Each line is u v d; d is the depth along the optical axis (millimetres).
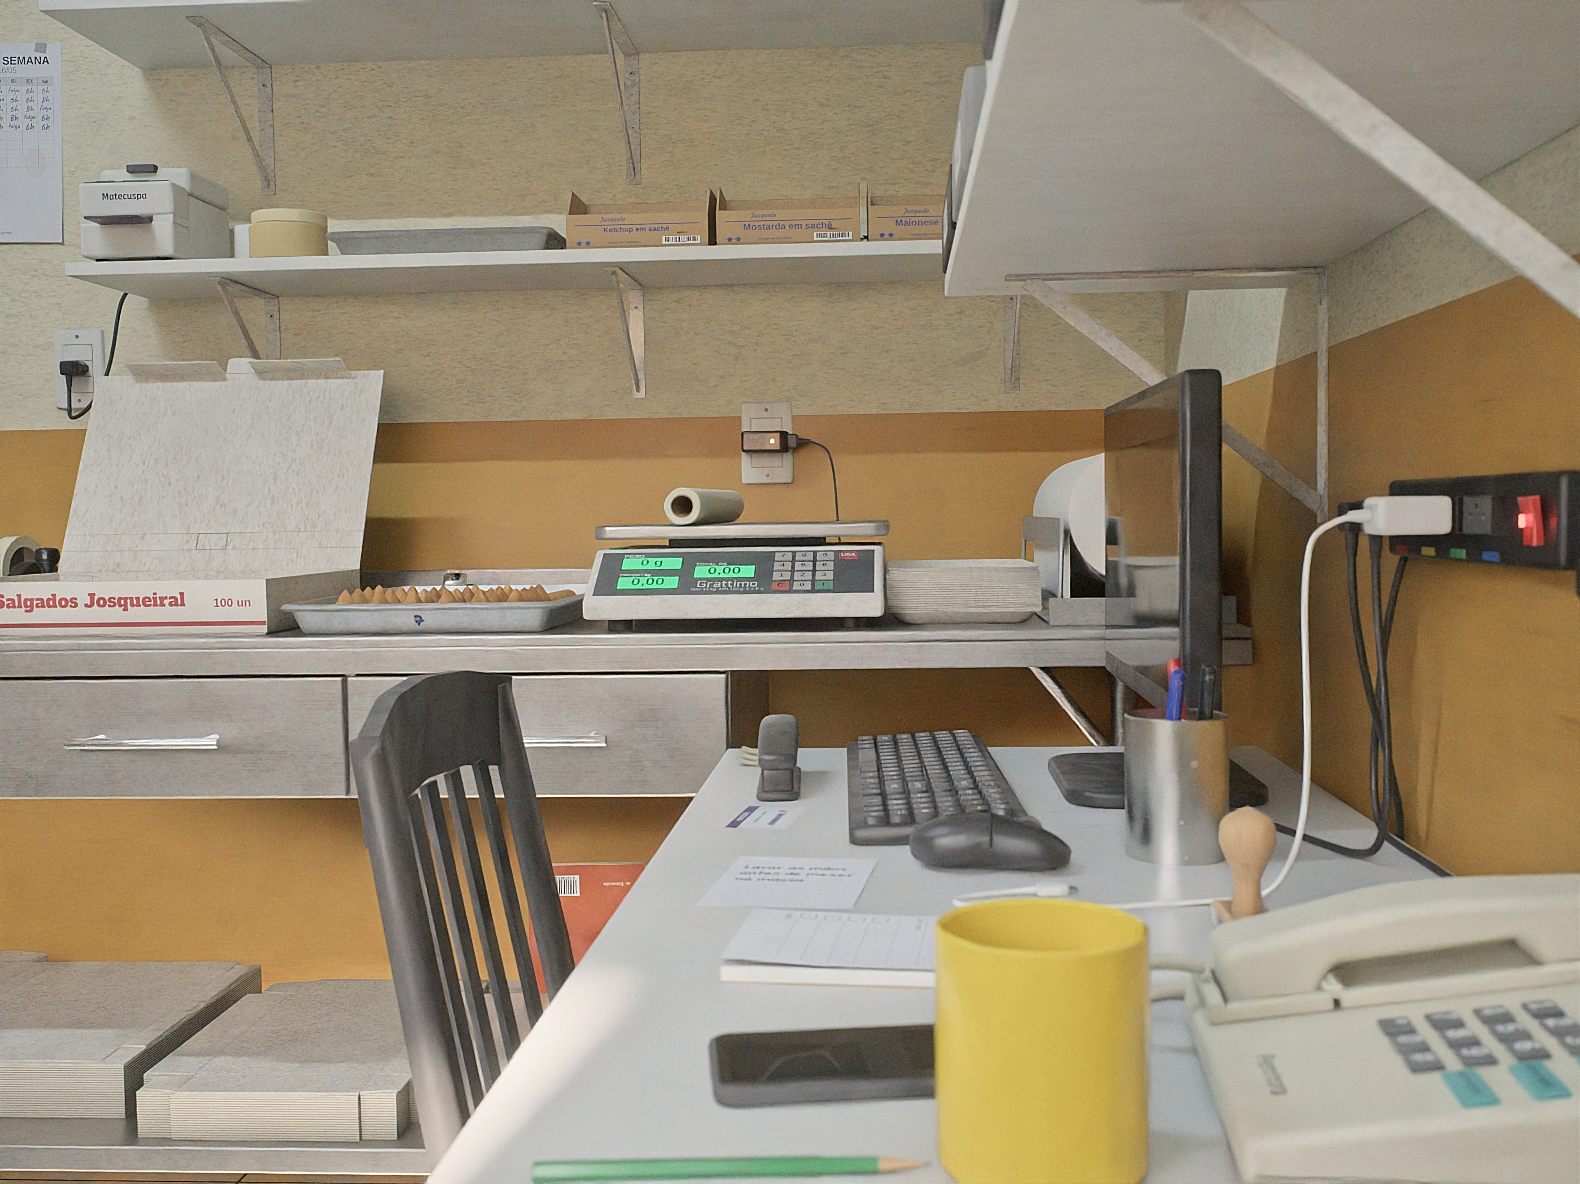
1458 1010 651
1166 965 706
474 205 2317
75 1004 2077
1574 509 850
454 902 1224
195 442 2126
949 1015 573
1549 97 828
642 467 2322
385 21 2125
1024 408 2283
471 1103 1165
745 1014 777
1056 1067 550
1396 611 1230
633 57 2288
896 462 2299
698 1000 800
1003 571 1731
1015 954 551
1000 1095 556
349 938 2387
